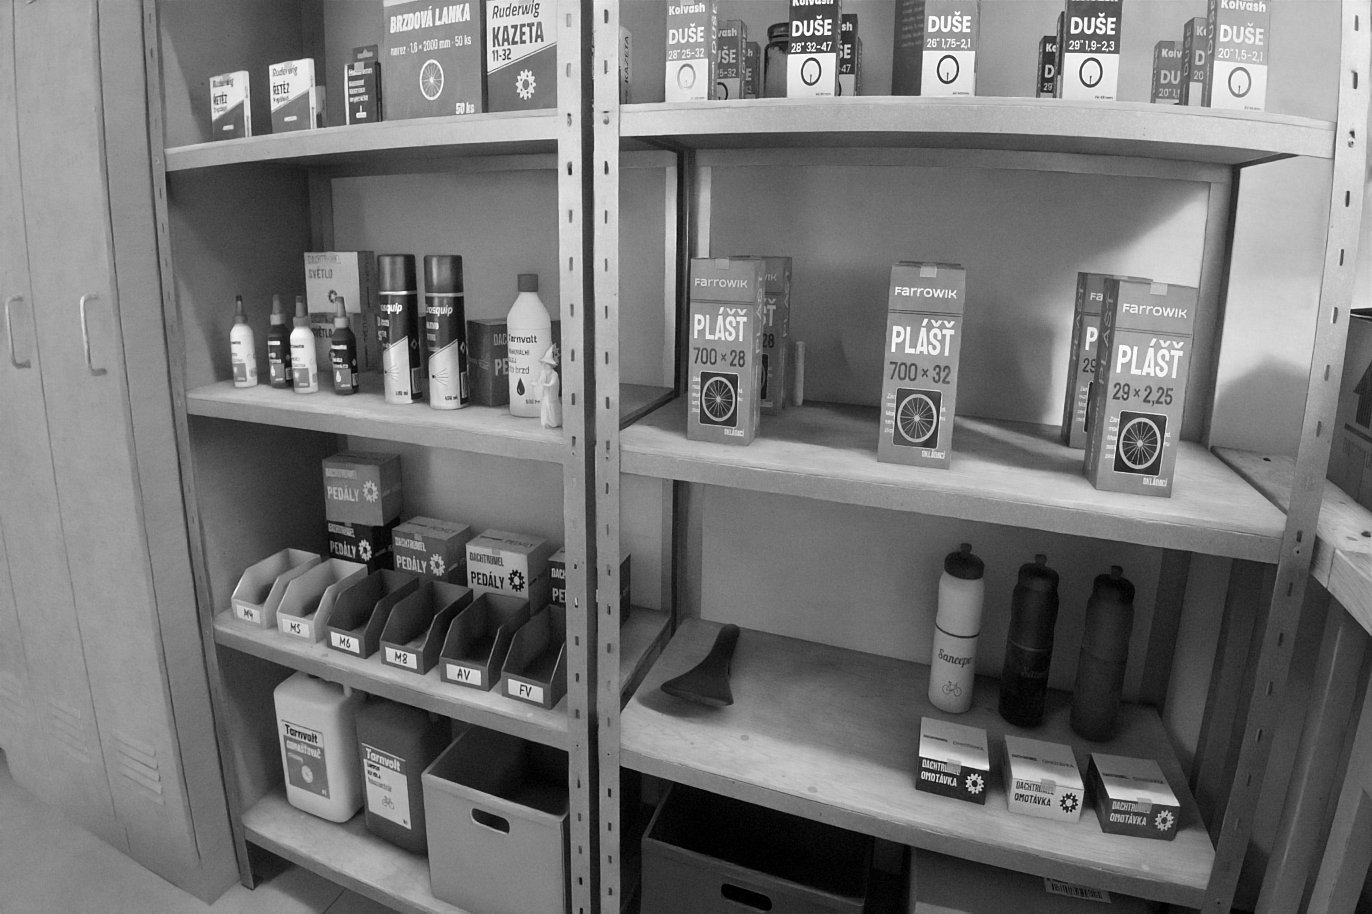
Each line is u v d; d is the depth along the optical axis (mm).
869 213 1288
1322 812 828
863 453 1044
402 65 1136
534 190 1506
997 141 1094
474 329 1300
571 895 1349
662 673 1359
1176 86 976
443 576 1604
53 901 1520
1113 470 899
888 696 1303
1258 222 1072
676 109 944
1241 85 751
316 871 1520
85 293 1292
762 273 1059
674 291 1440
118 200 1256
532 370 1192
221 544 1549
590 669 1173
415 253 1638
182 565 1460
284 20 1563
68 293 1313
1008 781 1049
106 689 1523
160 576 1412
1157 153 1052
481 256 1580
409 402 1293
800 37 914
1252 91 748
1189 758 1266
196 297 1437
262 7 1503
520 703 1264
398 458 1696
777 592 1490
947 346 946
